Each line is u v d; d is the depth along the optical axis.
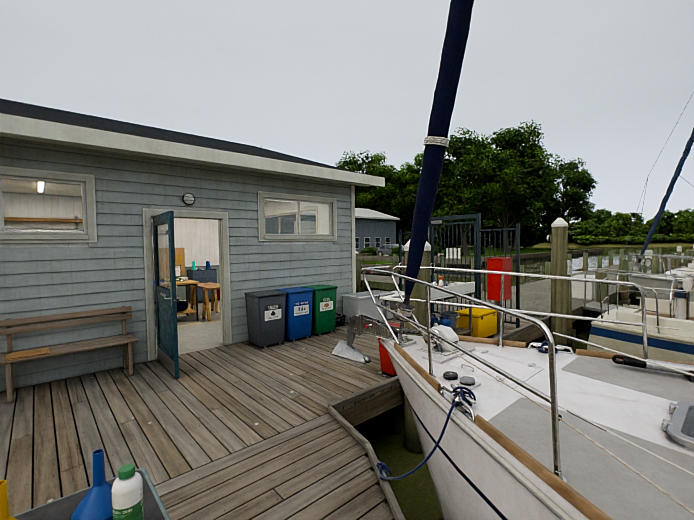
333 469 2.563
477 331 5.531
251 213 6.084
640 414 1.961
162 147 4.608
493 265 6.125
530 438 1.710
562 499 1.341
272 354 5.285
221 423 3.252
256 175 6.125
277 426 3.182
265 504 2.227
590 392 2.224
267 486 2.393
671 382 2.396
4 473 2.575
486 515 1.774
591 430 1.789
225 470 2.569
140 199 4.962
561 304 7.074
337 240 7.375
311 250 6.932
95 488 0.901
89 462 2.692
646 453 1.608
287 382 4.197
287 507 2.198
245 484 2.416
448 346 2.855
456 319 5.420
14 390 4.067
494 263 6.110
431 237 7.847
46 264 4.308
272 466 2.608
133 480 0.822
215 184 5.661
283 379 4.293
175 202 5.267
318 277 7.063
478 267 7.028
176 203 5.275
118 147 4.285
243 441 2.957
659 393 2.224
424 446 2.549
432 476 2.462
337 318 6.950
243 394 3.877
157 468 2.606
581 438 1.717
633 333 5.706
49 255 4.323
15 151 4.108
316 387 4.038
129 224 4.875
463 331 5.344
